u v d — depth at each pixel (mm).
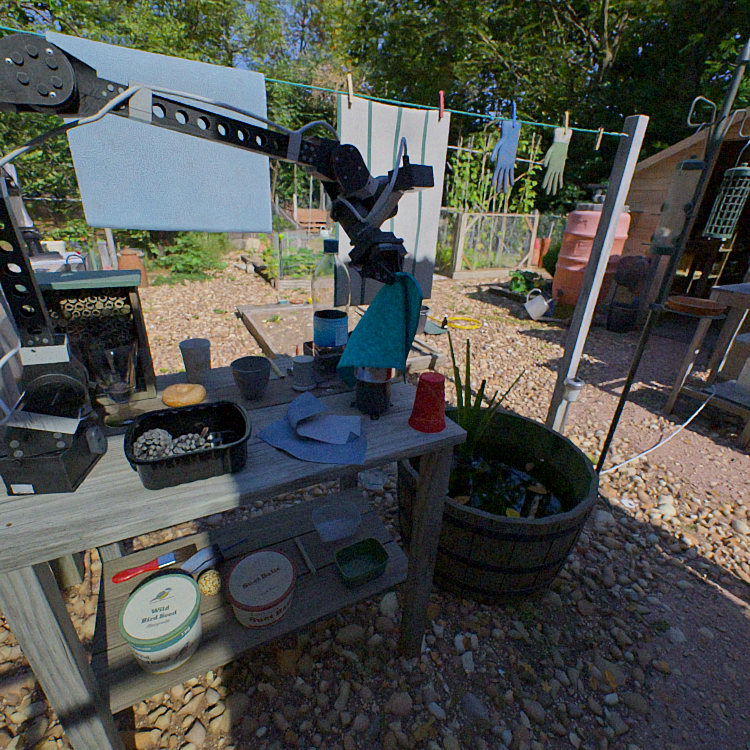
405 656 1100
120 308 816
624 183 1681
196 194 1000
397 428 804
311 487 1747
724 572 1432
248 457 695
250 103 978
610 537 1557
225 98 951
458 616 1249
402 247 721
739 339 2542
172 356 3038
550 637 1184
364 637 1177
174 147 944
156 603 818
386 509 1662
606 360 3340
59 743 916
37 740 926
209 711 985
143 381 918
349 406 878
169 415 704
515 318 4450
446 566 1254
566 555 1220
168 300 4440
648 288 4011
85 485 613
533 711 1006
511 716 1013
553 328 4156
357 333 774
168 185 966
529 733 963
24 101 432
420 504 892
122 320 798
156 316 3909
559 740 972
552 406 2162
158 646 764
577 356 2019
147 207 963
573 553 1495
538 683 1085
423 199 1313
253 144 585
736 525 1645
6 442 542
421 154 1257
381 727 956
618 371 3111
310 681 1065
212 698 1004
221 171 1007
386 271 697
